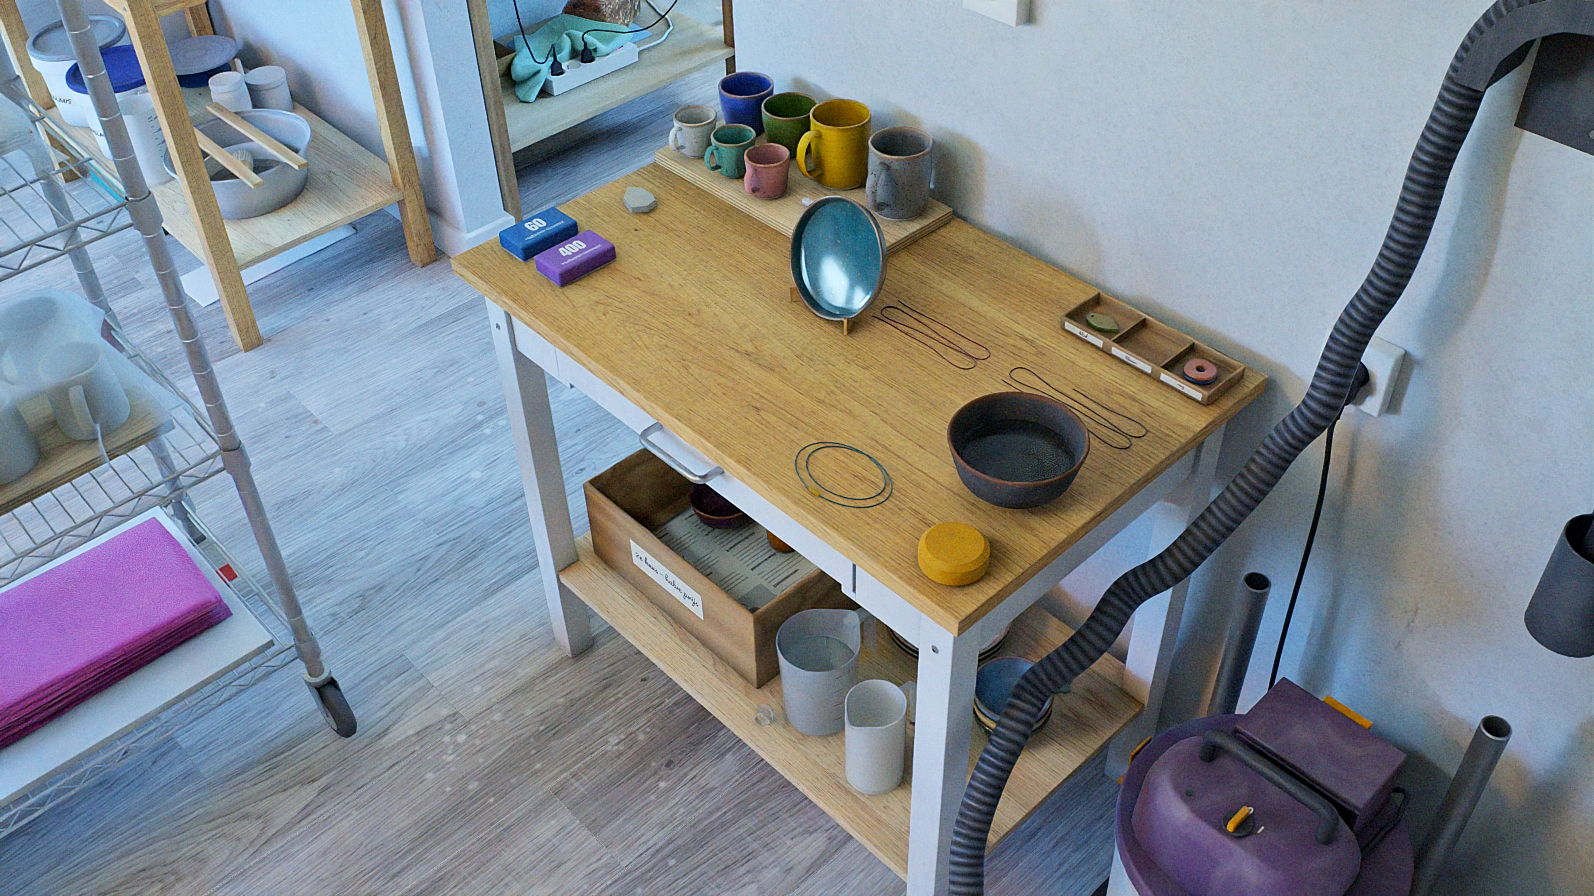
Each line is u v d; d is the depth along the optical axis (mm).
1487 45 1189
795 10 1962
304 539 2549
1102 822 2062
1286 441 1457
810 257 1739
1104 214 1719
